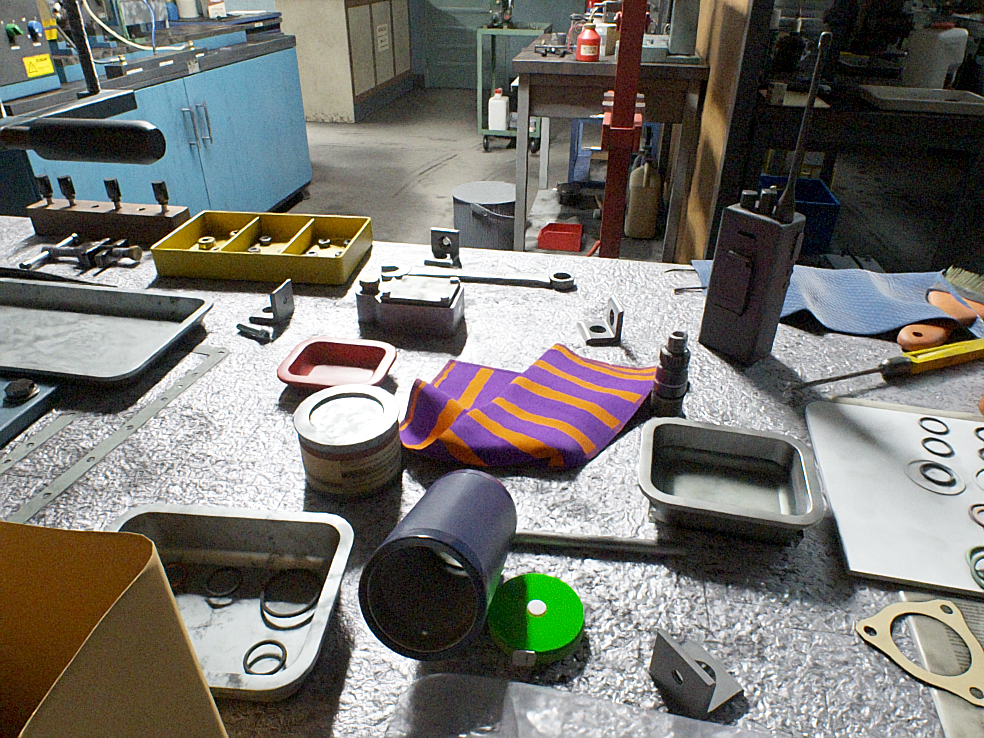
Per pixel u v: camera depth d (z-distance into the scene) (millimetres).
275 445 469
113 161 391
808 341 603
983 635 337
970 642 333
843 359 576
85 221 799
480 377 545
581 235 2783
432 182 4098
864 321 630
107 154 385
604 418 486
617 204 1887
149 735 193
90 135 381
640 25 1642
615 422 486
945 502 416
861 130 1673
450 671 322
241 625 341
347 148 4808
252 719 300
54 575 208
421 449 440
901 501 417
